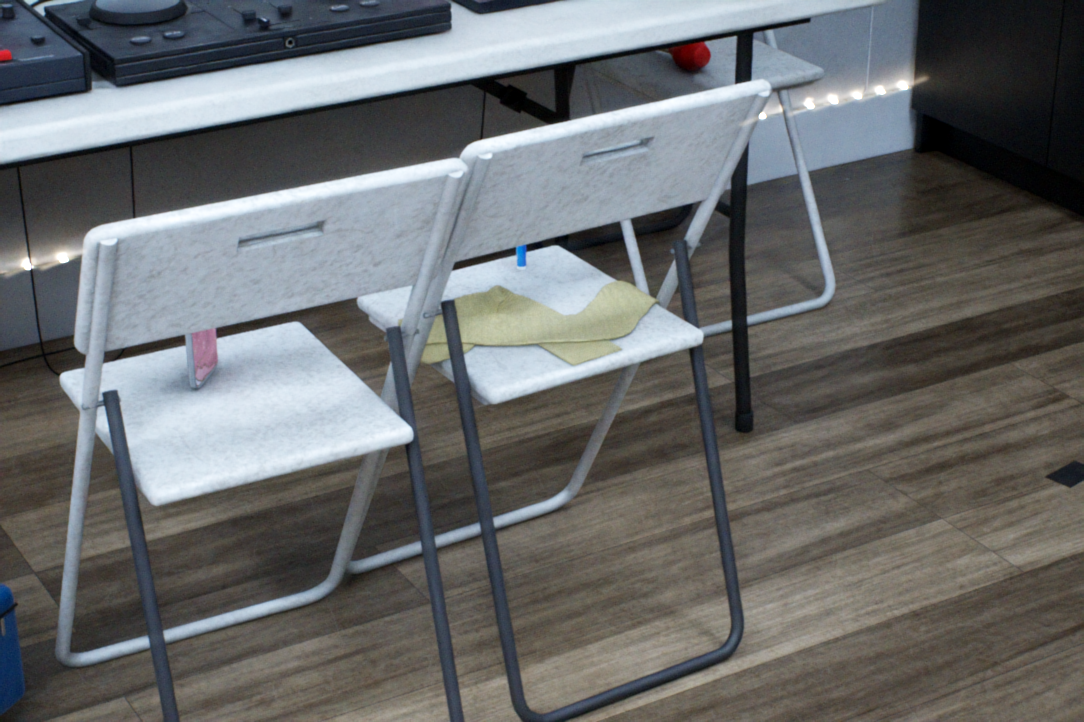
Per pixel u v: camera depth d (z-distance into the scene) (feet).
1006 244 13.632
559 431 11.303
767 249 13.565
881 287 13.016
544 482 10.797
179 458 7.935
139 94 8.726
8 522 10.441
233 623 9.568
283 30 9.067
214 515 10.500
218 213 7.205
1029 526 10.386
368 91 9.063
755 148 14.507
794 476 10.849
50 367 11.754
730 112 8.397
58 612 9.699
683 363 12.052
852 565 10.058
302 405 8.321
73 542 8.433
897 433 11.274
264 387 8.465
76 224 12.206
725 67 12.194
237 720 8.936
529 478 10.835
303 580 9.946
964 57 14.410
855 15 14.575
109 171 12.186
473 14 9.757
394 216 7.644
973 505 10.574
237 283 7.556
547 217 8.345
